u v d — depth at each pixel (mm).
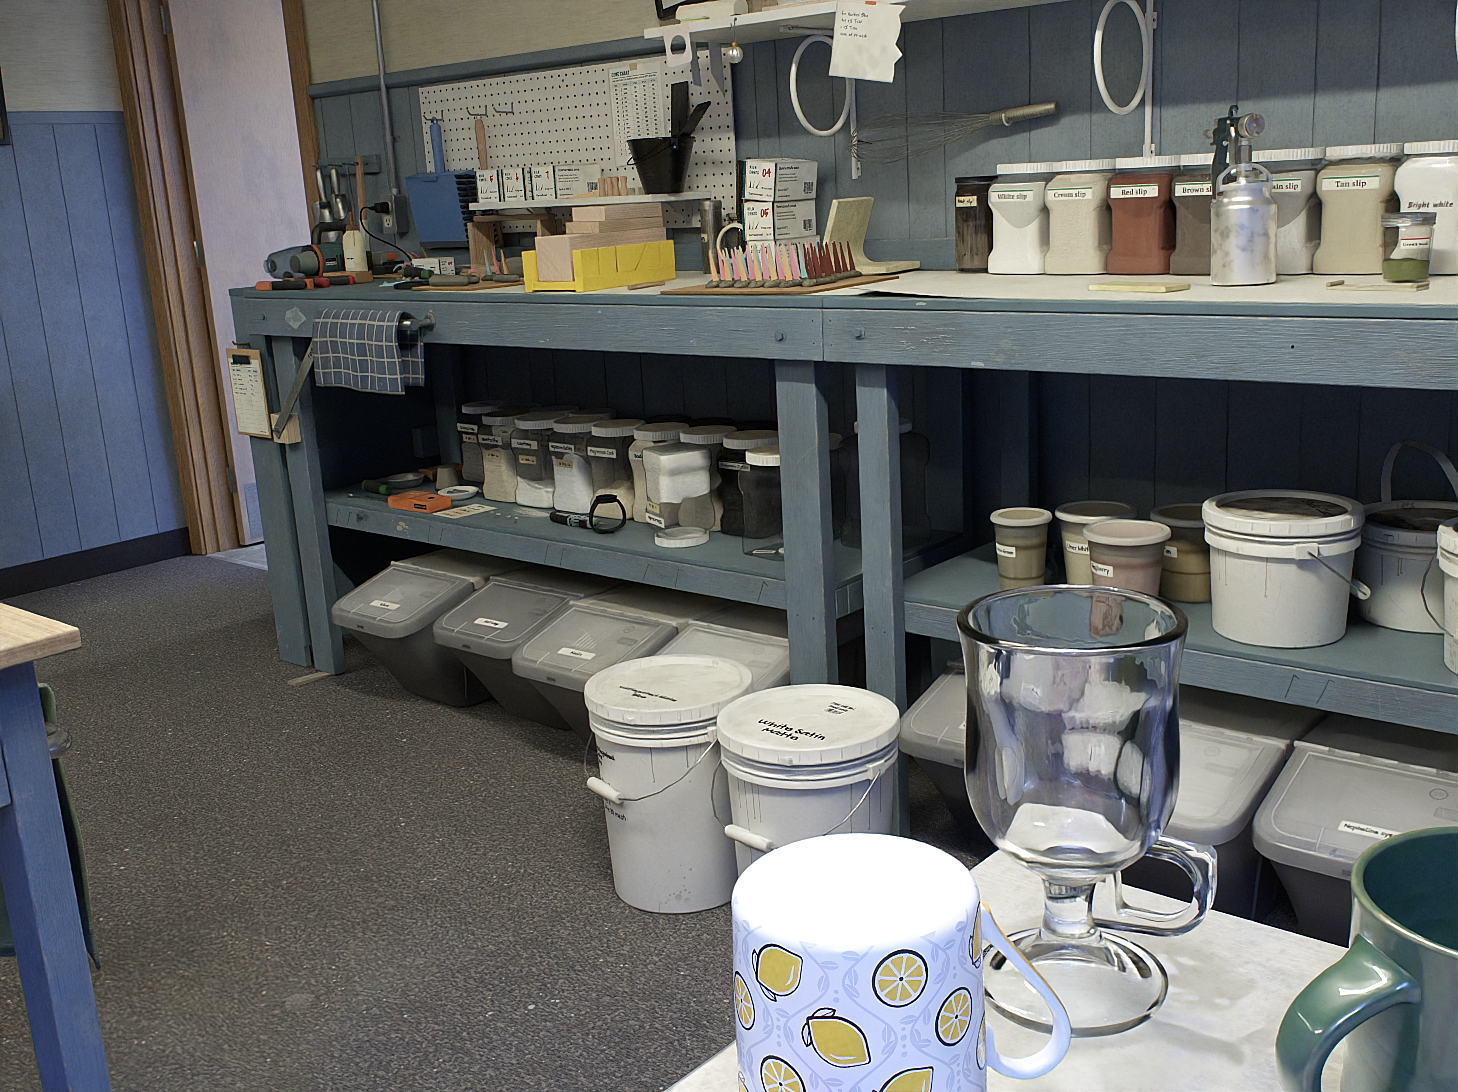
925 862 470
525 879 2625
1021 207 2663
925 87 2926
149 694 3744
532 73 3598
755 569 2810
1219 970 553
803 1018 430
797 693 2417
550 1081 2026
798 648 2726
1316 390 2558
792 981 429
